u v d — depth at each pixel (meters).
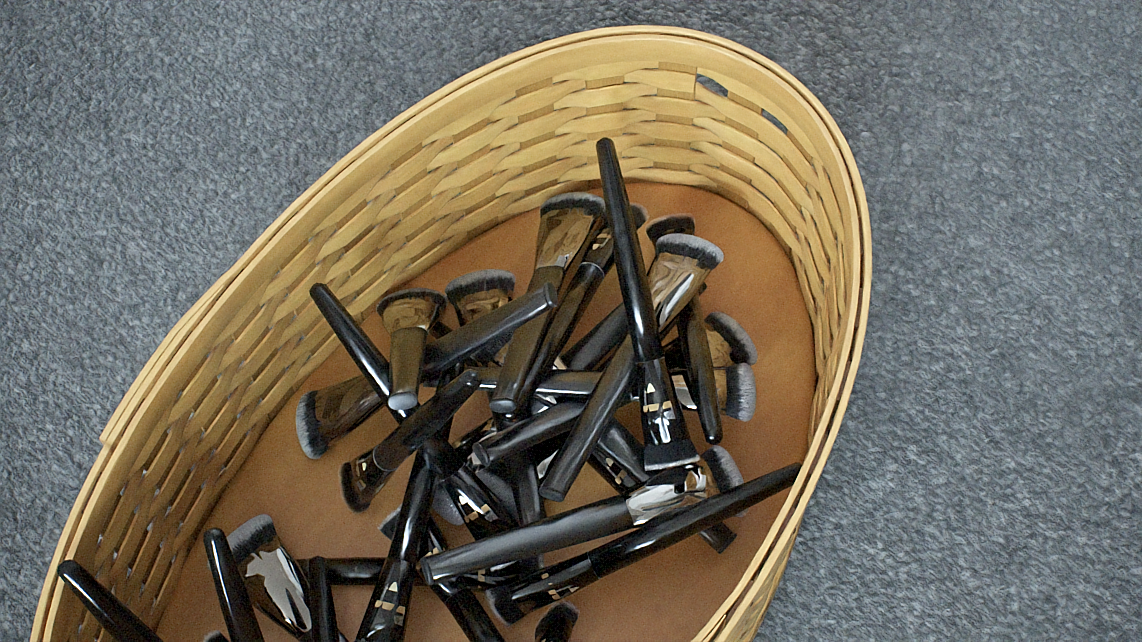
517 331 0.772
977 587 0.801
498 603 0.740
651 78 0.774
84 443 0.830
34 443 0.830
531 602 0.742
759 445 0.805
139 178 0.896
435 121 0.732
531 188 0.846
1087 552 0.809
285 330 0.766
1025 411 0.840
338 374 0.821
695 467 0.763
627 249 0.751
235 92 0.920
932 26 0.942
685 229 0.835
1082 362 0.852
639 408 0.813
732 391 0.766
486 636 0.734
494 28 0.940
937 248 0.880
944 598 0.798
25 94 0.919
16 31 0.937
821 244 0.787
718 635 0.654
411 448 0.719
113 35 0.936
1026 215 0.889
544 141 0.808
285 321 0.761
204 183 0.895
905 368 0.850
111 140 0.907
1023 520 0.816
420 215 0.795
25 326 0.858
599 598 0.772
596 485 0.796
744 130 0.795
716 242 0.853
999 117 0.916
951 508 0.818
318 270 0.751
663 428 0.751
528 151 0.807
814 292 0.814
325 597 0.741
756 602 0.710
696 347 0.769
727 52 0.737
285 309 0.750
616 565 0.740
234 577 0.647
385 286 0.825
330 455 0.802
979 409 0.841
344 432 0.782
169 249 0.878
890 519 0.815
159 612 0.765
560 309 0.786
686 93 0.786
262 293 0.717
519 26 0.940
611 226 0.754
